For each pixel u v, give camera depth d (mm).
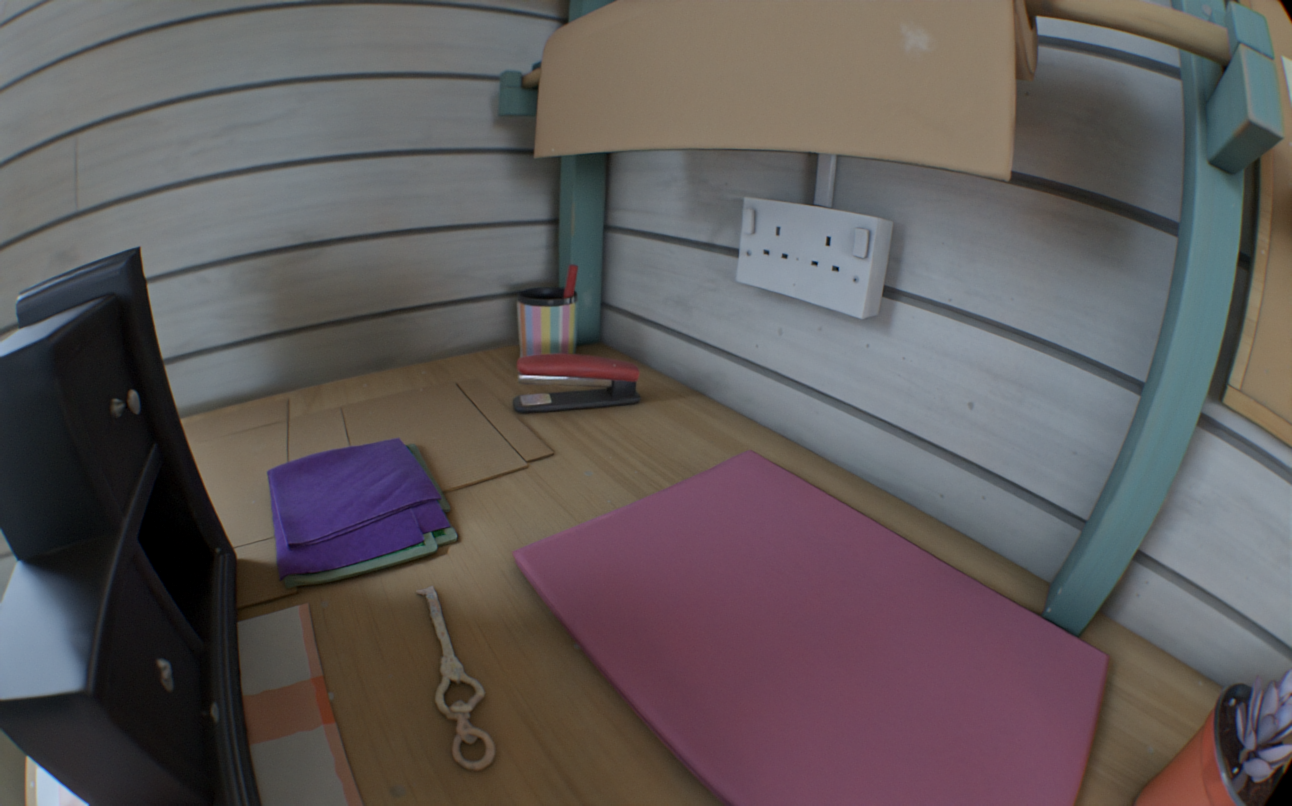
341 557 286
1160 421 160
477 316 763
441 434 465
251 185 469
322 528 299
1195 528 158
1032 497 293
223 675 166
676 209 569
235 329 521
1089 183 206
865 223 345
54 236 275
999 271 288
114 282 154
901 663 220
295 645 218
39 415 88
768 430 517
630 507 361
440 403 529
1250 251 98
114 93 270
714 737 189
